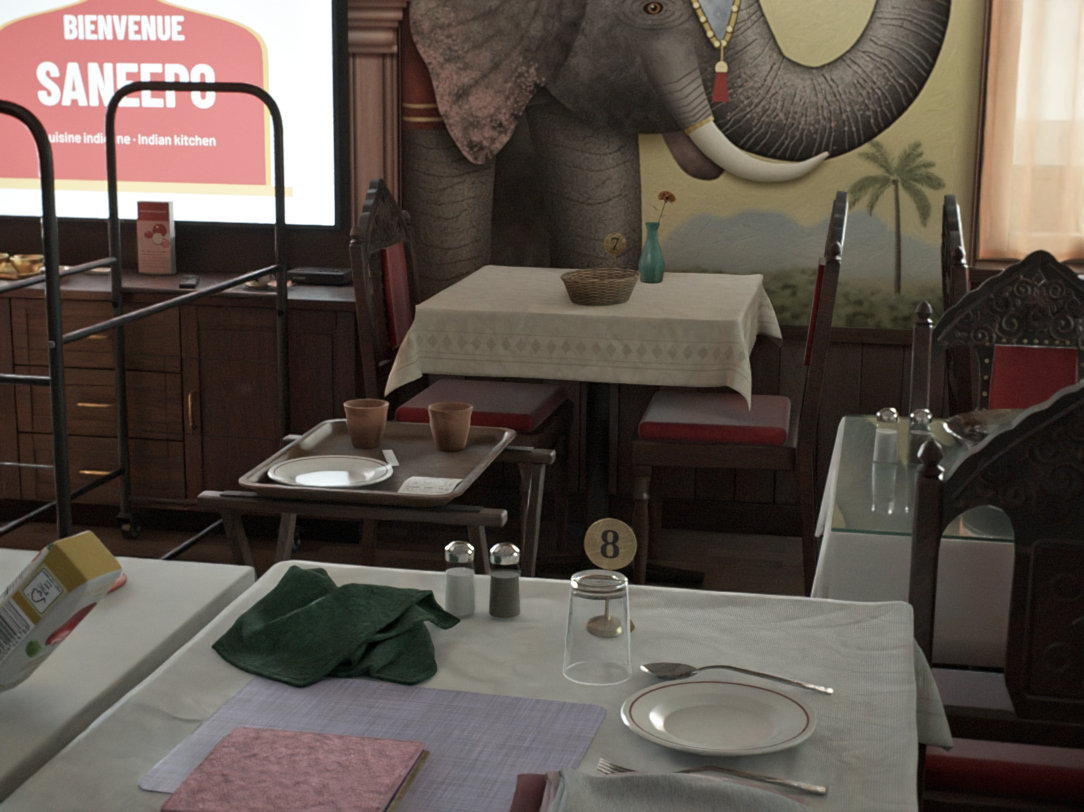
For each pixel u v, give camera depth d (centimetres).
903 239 477.1
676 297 443.3
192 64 500.2
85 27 504.2
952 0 461.7
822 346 417.6
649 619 202.0
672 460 429.2
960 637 238.5
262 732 165.7
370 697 177.3
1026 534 214.4
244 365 477.7
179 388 482.8
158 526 500.7
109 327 368.9
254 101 498.8
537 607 205.8
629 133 485.8
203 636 192.9
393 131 498.9
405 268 464.8
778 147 478.5
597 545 196.8
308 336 472.3
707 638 195.9
